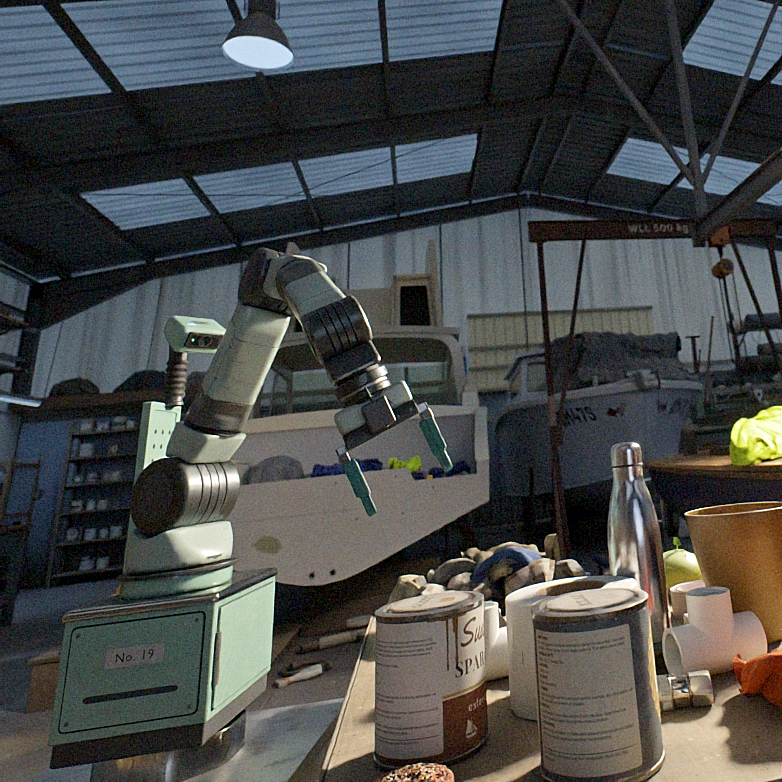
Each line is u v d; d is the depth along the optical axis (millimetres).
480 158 11380
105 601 1016
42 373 10768
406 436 4844
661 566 855
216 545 1079
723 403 10502
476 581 1127
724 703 686
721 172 12445
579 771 538
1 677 4491
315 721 1133
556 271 13527
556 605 608
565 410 7157
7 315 9190
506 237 13497
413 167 11306
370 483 4064
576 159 12437
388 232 12688
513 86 9710
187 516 1056
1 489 9746
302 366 7830
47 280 11223
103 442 10424
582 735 544
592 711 549
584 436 7106
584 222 6525
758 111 10377
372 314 7661
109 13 6243
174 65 7176
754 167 12126
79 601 7734
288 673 3782
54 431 10316
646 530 857
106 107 7522
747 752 575
